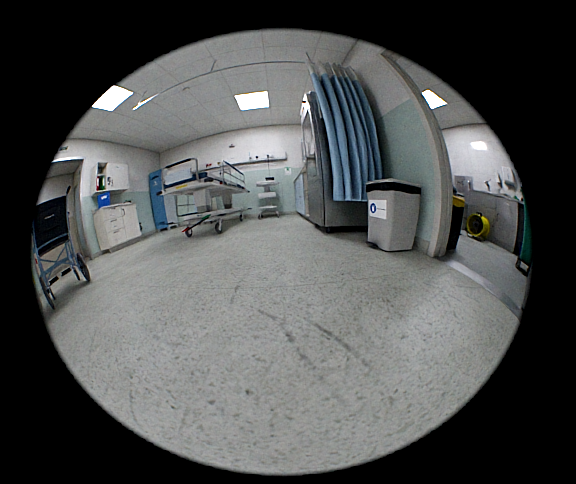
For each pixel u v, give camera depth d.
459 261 0.551
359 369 0.215
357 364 0.230
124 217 1.754
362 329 0.328
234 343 0.320
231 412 0.133
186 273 0.737
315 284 0.579
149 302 0.460
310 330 0.356
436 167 0.477
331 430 0.085
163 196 2.887
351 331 0.330
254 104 1.711
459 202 0.576
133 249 1.530
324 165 1.150
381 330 0.308
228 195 2.712
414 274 0.541
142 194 2.566
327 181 1.209
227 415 0.123
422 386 0.105
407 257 0.729
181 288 0.584
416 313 0.325
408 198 0.673
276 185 3.381
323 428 0.093
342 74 0.484
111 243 1.479
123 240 1.767
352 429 0.075
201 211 1.810
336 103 0.681
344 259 0.792
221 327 0.375
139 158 2.084
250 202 3.532
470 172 0.984
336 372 0.222
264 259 0.876
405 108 0.403
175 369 0.210
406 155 0.695
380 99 0.549
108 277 0.662
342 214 1.328
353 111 0.709
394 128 0.655
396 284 0.498
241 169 3.196
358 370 0.214
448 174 0.449
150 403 0.084
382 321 0.338
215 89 1.014
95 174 0.905
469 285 0.327
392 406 0.096
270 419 0.124
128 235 1.891
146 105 0.673
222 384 0.199
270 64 0.592
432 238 0.670
